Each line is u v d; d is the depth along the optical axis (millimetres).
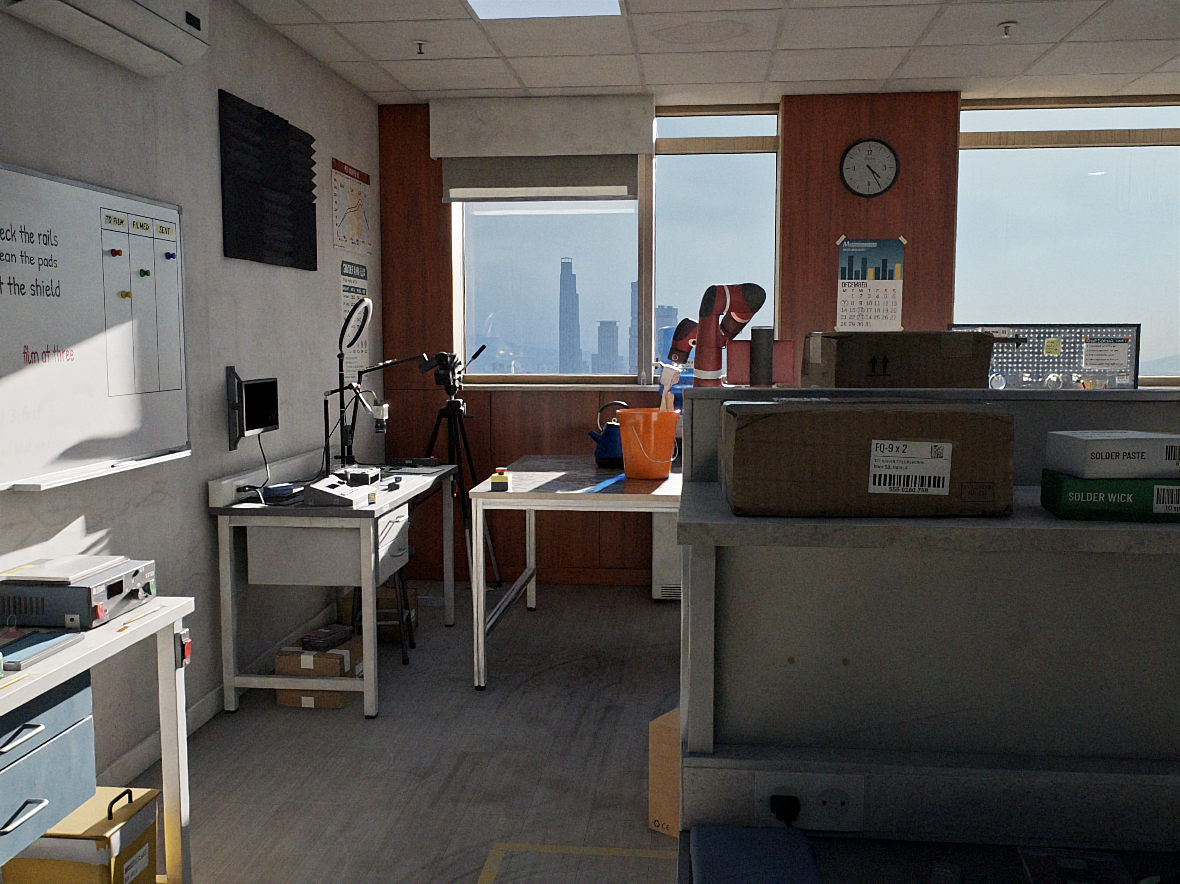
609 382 6028
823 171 5612
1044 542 973
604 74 5151
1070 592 1253
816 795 1248
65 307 2944
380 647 4738
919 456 1013
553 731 3732
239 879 2719
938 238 5586
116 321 3202
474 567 4111
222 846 2894
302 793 3229
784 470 1021
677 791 2930
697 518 1023
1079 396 1227
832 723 1296
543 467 4810
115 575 2234
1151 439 999
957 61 4912
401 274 5892
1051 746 1272
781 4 4062
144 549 3411
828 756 1268
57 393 2911
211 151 3852
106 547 3192
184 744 2417
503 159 5743
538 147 5650
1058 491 1021
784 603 1288
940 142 5539
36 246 2813
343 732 3725
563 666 4464
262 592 4338
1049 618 1258
